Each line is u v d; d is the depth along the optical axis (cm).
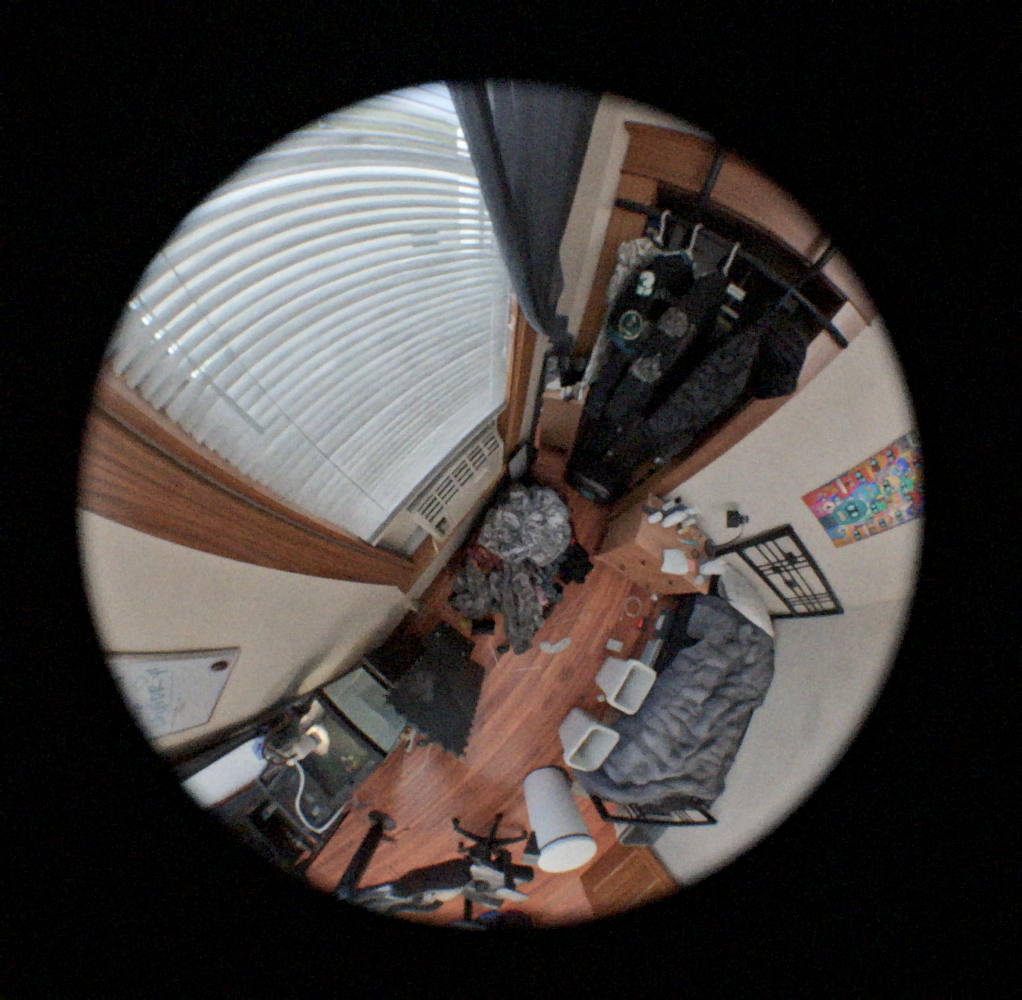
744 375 33.1
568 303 64.3
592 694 116.0
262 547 22.0
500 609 135.3
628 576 147.4
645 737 65.2
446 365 42.4
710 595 101.6
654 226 37.2
